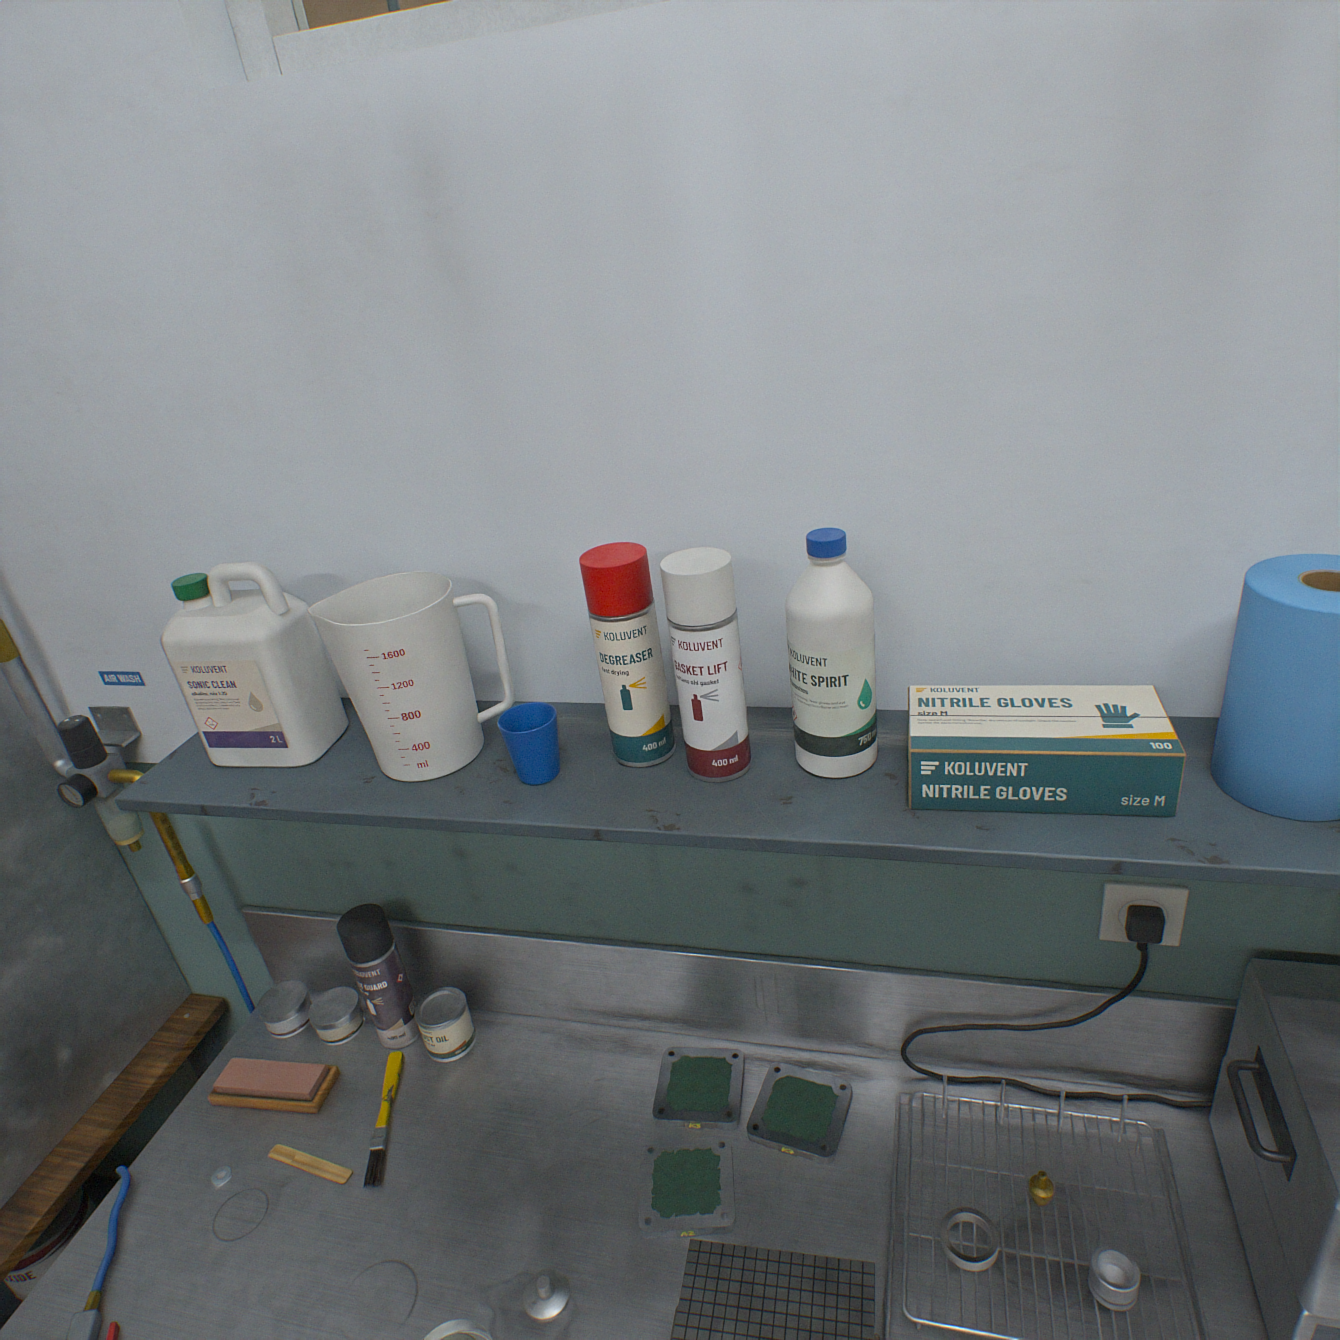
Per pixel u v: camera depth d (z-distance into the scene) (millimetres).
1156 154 704
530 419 933
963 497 865
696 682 856
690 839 848
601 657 899
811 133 752
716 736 882
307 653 1017
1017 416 819
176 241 933
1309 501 795
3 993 1268
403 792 962
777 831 831
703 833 843
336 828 1302
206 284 947
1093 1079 1161
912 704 869
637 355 875
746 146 768
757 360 850
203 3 850
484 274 873
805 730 877
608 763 963
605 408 908
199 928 1499
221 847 1384
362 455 1000
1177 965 1065
